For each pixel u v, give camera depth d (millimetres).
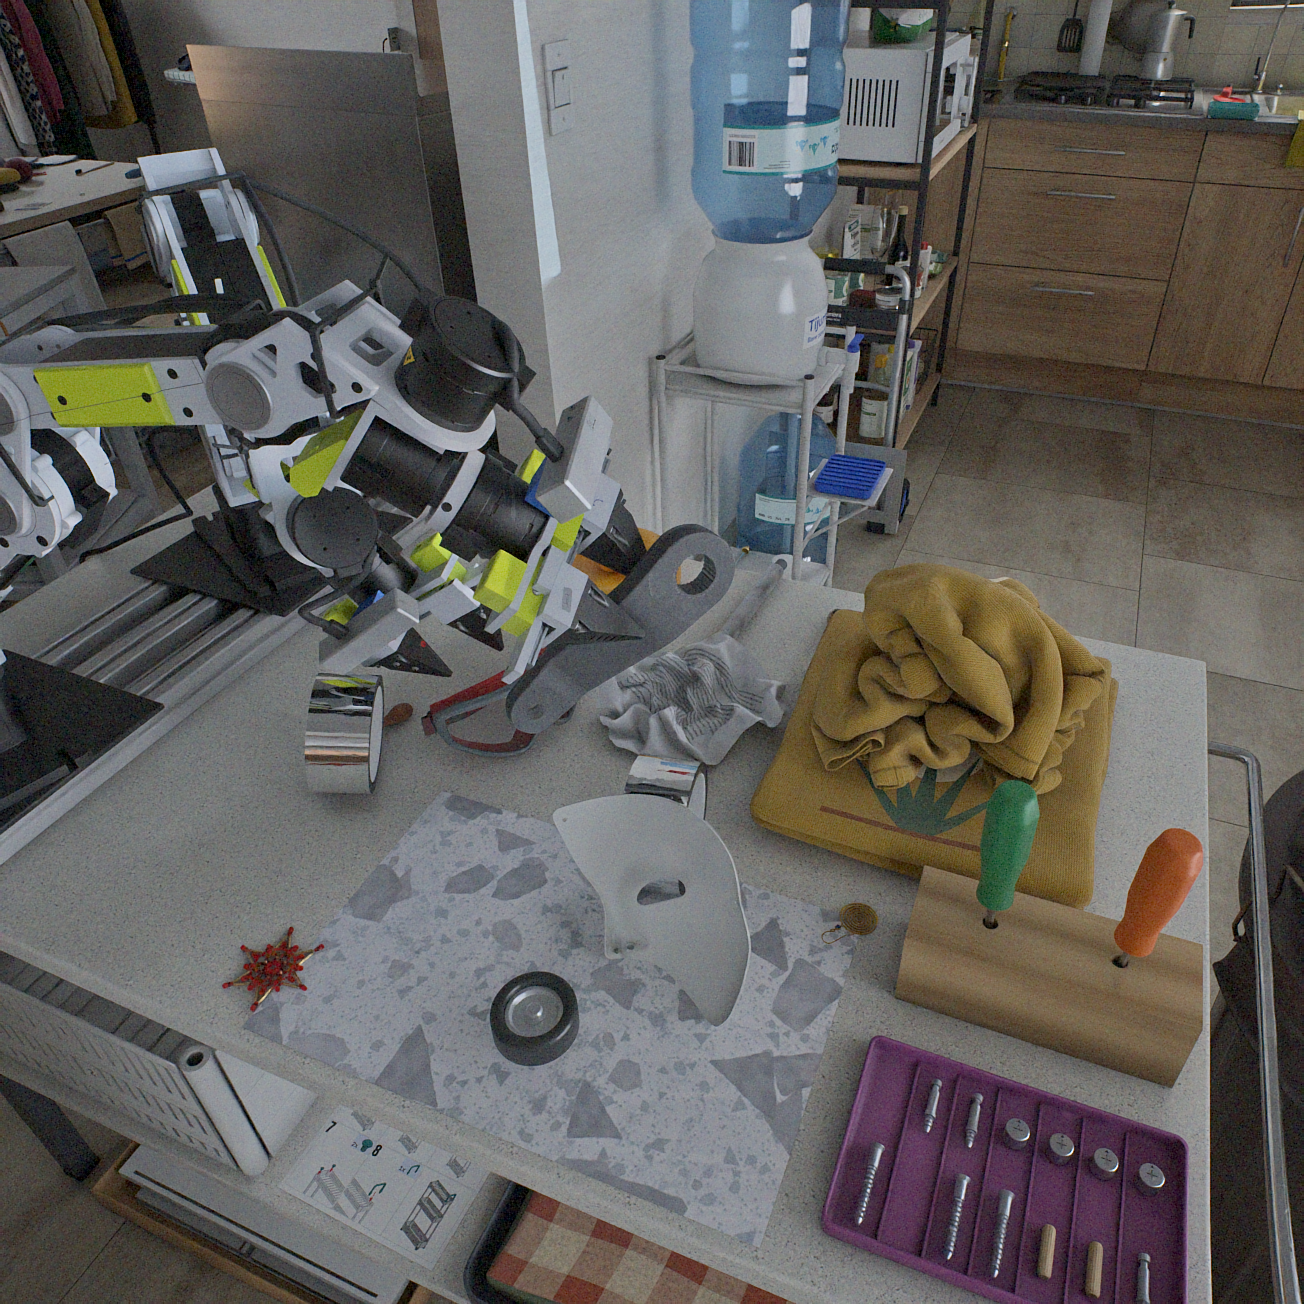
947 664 817
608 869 747
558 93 1430
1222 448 3152
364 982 747
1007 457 3128
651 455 2058
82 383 592
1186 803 882
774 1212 611
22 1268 1291
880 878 819
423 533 1285
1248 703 2155
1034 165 3075
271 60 2488
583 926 784
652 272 1873
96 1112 1123
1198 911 788
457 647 1087
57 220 2641
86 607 1162
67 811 896
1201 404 3339
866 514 2734
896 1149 638
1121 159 2977
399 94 2344
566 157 1502
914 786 857
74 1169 1355
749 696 1001
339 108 2457
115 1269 1284
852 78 2378
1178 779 906
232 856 850
